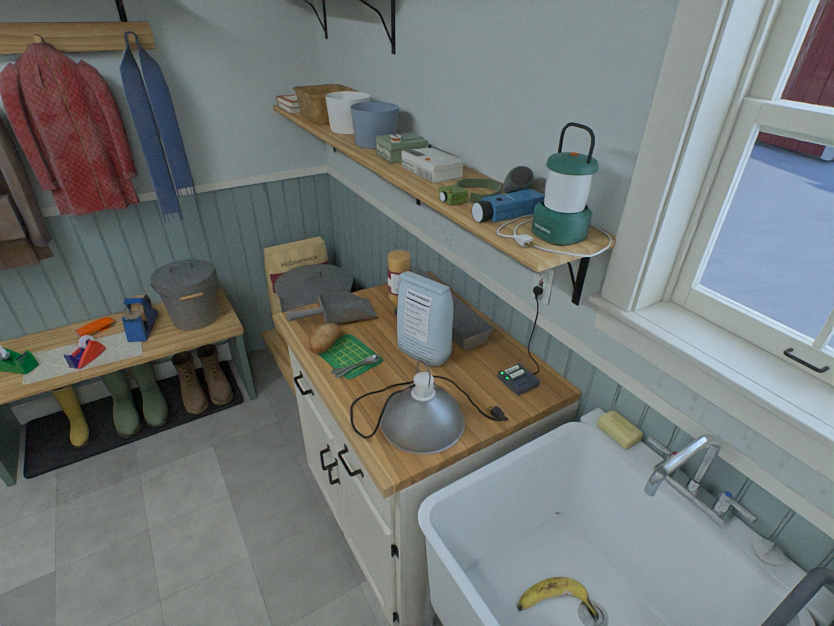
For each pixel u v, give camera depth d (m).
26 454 2.149
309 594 1.697
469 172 1.447
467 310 1.561
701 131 0.904
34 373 1.928
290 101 2.033
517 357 1.454
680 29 0.841
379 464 1.117
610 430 1.189
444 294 1.283
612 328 1.164
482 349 1.482
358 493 1.362
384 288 1.768
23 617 1.615
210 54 1.996
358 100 1.725
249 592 1.698
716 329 1.061
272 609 1.654
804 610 0.872
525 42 1.164
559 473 1.292
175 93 1.998
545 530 1.336
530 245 1.013
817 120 0.820
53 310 2.152
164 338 2.143
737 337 1.038
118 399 2.315
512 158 1.315
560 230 1.021
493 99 1.314
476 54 1.321
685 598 1.081
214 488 2.044
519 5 1.148
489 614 0.854
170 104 1.910
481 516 1.168
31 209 1.799
